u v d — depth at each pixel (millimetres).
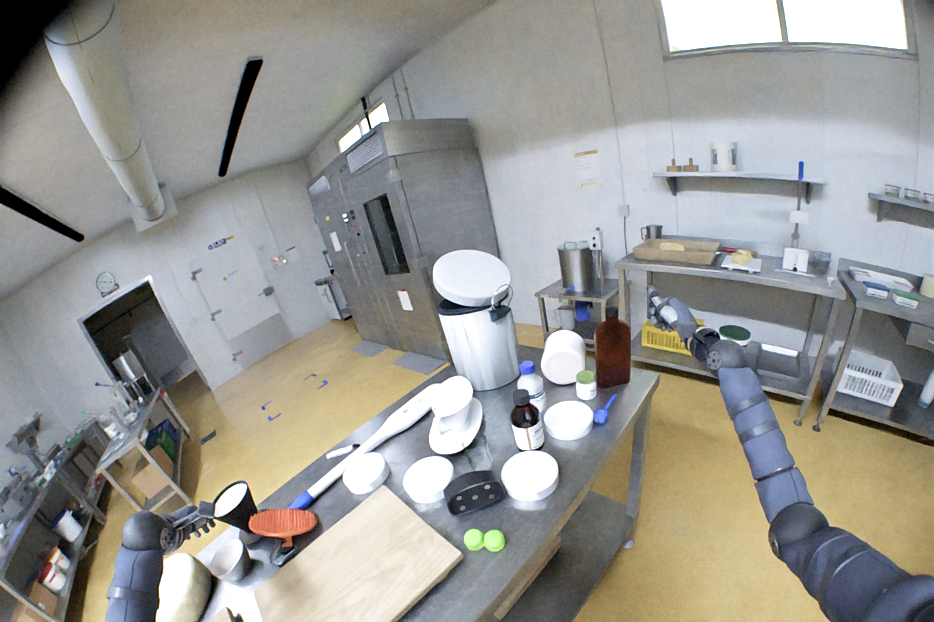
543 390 760
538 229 2836
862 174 1045
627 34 1359
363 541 545
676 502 1459
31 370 1906
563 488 608
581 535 1188
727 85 1255
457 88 2322
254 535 604
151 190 1762
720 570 1129
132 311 4780
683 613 1037
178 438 2682
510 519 573
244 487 618
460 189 2630
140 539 261
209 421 3414
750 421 434
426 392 948
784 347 1989
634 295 2628
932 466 1036
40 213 958
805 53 838
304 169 4596
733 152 1409
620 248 2460
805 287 1231
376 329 3799
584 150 2122
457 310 808
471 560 517
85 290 2424
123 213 2323
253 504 607
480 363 886
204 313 4102
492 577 485
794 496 370
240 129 2333
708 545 1236
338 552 530
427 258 2609
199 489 2237
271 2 863
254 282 4568
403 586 462
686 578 1149
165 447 2237
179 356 5947
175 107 1312
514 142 2409
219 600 479
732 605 998
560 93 1910
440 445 761
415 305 2946
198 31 759
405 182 2222
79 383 2614
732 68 1164
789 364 1773
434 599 467
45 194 895
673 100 1518
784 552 333
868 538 959
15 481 1021
